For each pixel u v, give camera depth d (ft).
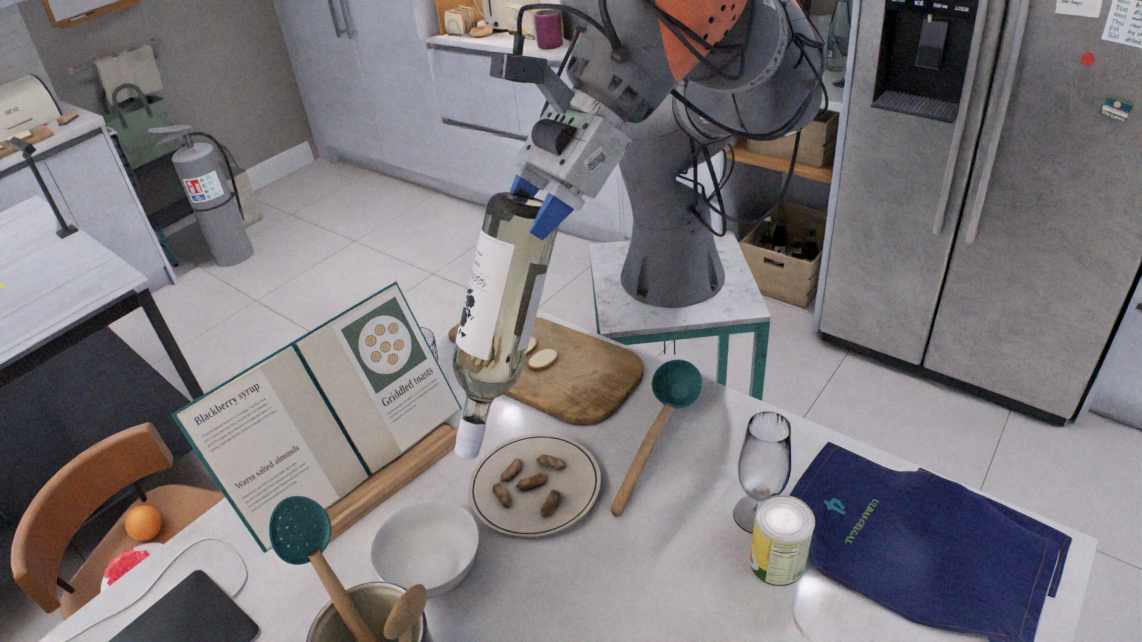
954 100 6.522
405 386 3.784
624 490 3.451
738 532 3.287
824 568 3.056
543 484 3.598
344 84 12.861
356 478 3.620
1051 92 5.624
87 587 4.324
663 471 3.621
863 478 3.444
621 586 3.122
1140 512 6.371
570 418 3.910
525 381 4.168
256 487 3.303
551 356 4.279
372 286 10.799
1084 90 5.442
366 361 3.636
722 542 3.252
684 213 4.821
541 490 3.568
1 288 6.395
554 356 4.276
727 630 2.906
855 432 7.637
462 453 2.587
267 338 9.989
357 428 3.622
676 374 4.049
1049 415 7.334
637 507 3.458
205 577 3.290
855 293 8.019
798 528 2.891
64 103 10.439
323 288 10.887
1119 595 5.740
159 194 12.541
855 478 3.450
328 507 3.518
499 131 11.188
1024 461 7.058
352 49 12.138
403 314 3.780
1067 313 6.536
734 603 3.002
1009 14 5.515
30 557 3.902
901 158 6.826
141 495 4.856
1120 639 5.425
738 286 5.266
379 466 3.701
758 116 3.328
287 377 3.387
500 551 3.325
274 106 13.793
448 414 3.960
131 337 10.338
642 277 5.184
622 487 3.467
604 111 2.207
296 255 11.779
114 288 6.148
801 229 10.313
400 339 3.767
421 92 11.612
